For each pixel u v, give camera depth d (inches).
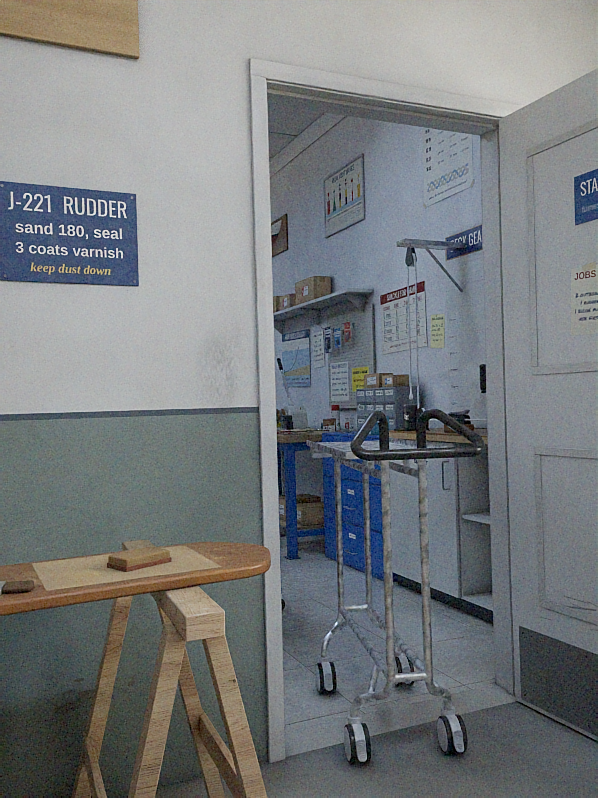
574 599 91.13
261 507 86.35
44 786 76.22
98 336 78.94
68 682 77.27
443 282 176.09
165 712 51.16
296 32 88.99
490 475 107.20
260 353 85.97
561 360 91.97
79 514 77.90
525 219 96.94
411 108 96.57
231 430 84.95
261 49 87.10
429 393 182.70
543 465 95.10
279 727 86.42
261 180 86.29
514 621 100.66
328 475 194.71
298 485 259.78
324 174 234.27
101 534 78.80
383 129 200.09
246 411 85.73
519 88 102.91
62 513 77.20
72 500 77.63
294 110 222.51
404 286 192.14
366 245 210.27
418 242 160.08
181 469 82.47
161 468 81.54
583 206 88.32
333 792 79.12
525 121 96.61
